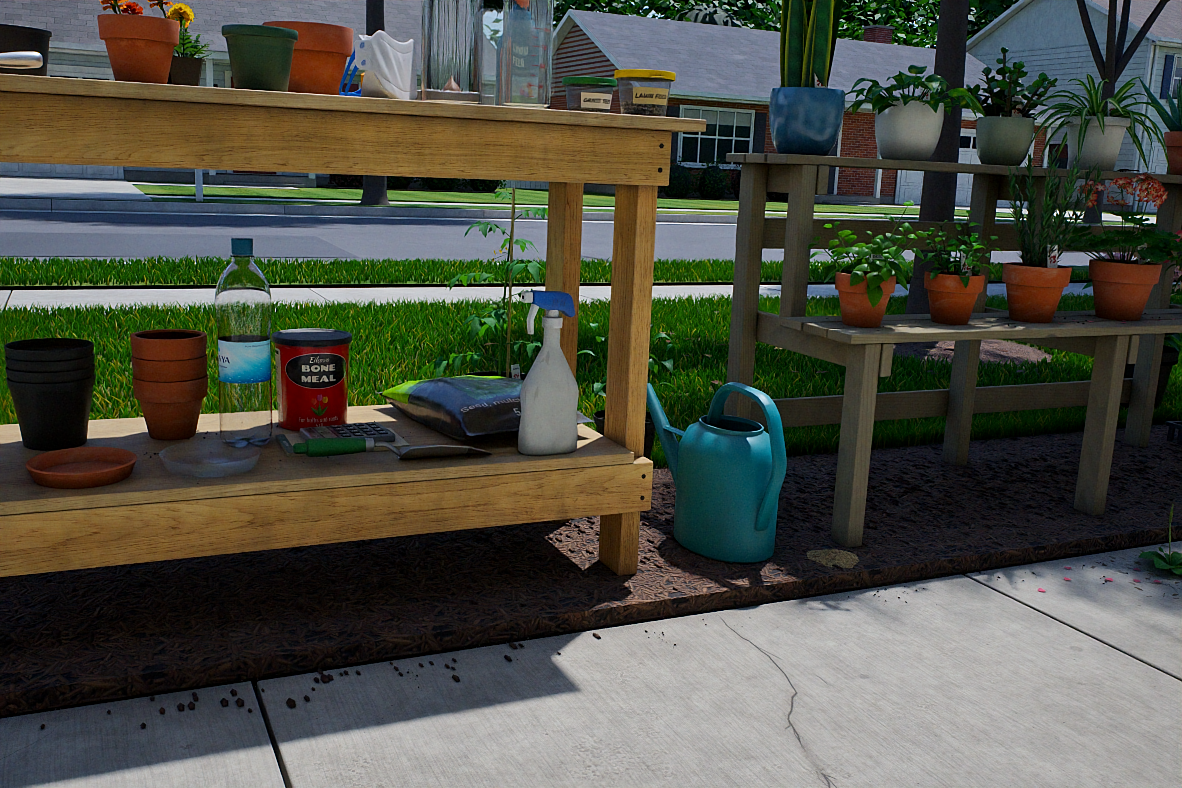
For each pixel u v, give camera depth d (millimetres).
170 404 1807
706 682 1640
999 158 2558
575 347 2175
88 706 1491
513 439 1938
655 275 7518
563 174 1726
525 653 1711
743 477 2017
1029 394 2970
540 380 1811
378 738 1442
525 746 1438
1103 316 2486
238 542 1629
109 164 1454
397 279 6493
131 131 1457
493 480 1783
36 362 1690
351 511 1693
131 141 1460
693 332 4732
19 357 1692
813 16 2266
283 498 1644
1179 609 2007
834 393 3606
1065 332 2292
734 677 1661
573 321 2162
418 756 1403
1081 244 2478
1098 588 2095
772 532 2074
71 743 1397
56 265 6383
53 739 1404
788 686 1639
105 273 6070
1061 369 4243
